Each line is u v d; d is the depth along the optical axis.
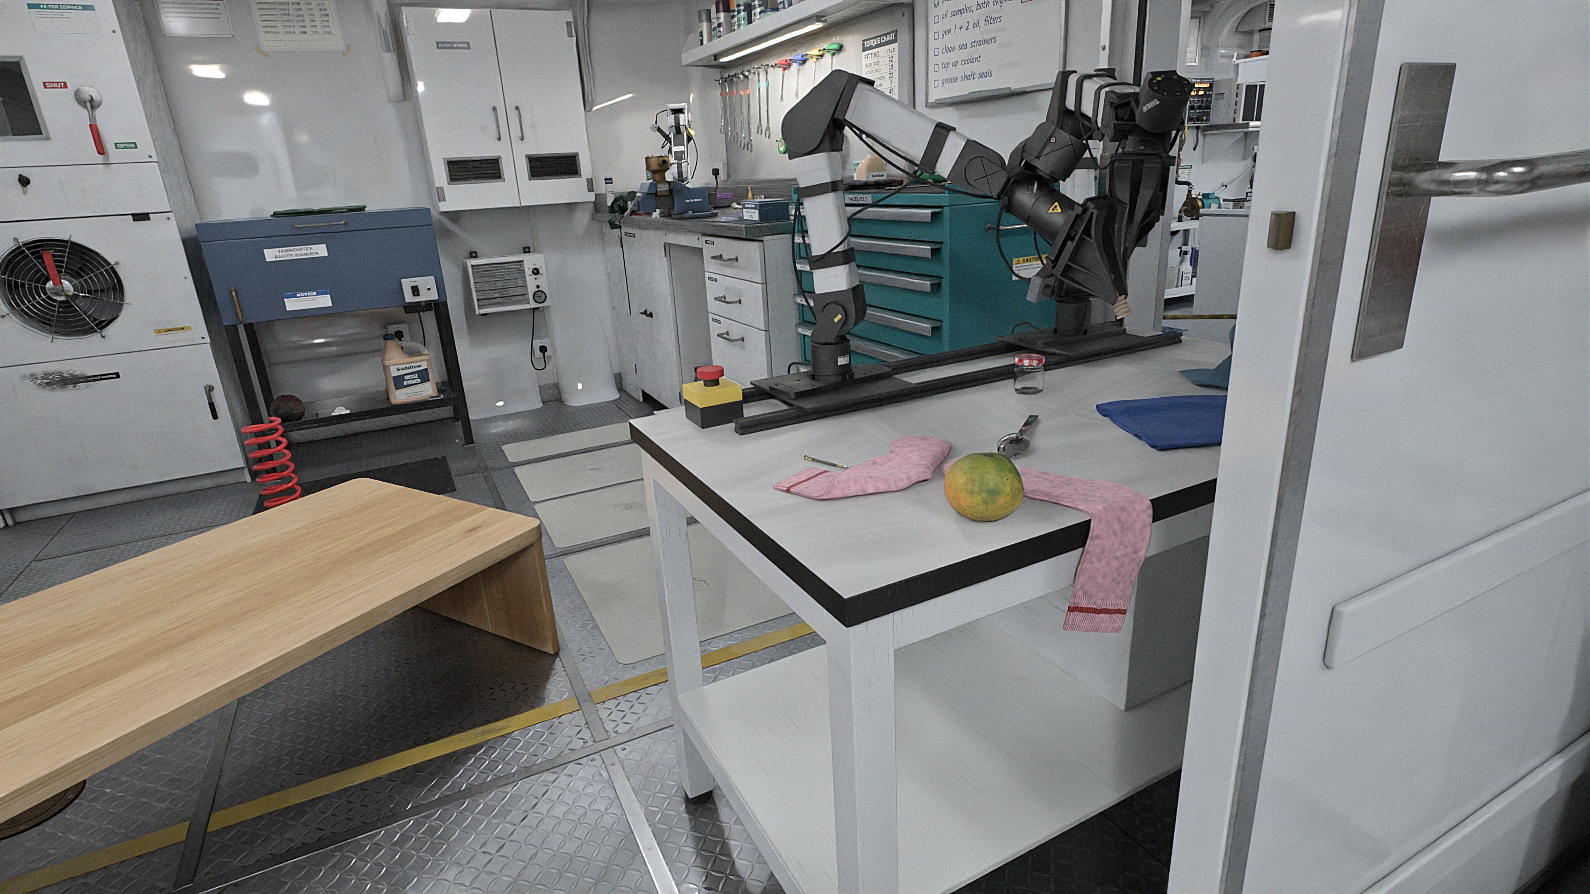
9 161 2.605
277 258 2.963
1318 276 0.543
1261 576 0.620
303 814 1.445
